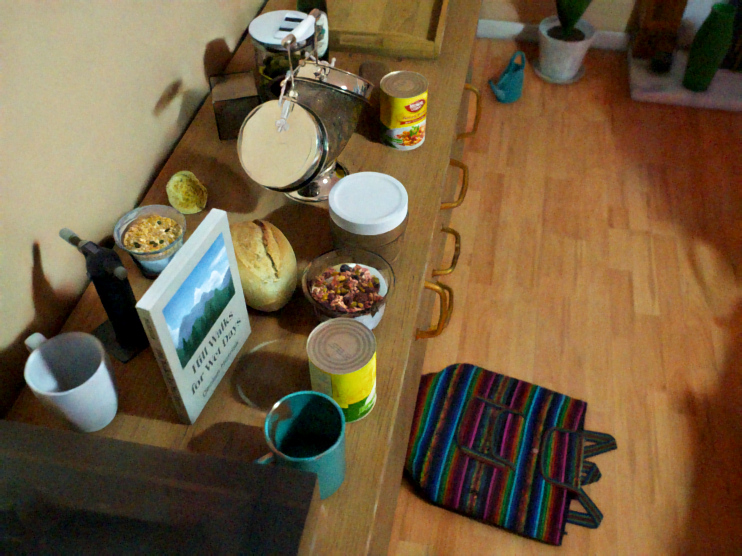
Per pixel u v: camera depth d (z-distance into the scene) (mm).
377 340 906
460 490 1498
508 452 1544
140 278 979
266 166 969
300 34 917
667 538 1480
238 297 849
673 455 1609
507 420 1594
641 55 2664
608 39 2761
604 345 1818
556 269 1997
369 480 777
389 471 1024
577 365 1776
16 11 777
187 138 1193
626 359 1788
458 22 1454
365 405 814
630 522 1504
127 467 788
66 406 749
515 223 2125
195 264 727
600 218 2138
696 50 2418
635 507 1526
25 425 824
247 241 911
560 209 2166
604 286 1954
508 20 2802
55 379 809
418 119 1134
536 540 1479
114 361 885
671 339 1830
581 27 2605
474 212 2158
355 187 948
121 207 1066
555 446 1577
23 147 822
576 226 2115
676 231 2099
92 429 806
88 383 743
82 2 894
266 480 777
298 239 1030
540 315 1885
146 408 839
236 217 1062
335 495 765
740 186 2235
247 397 849
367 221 900
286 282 913
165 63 1138
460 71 1330
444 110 1246
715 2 2574
